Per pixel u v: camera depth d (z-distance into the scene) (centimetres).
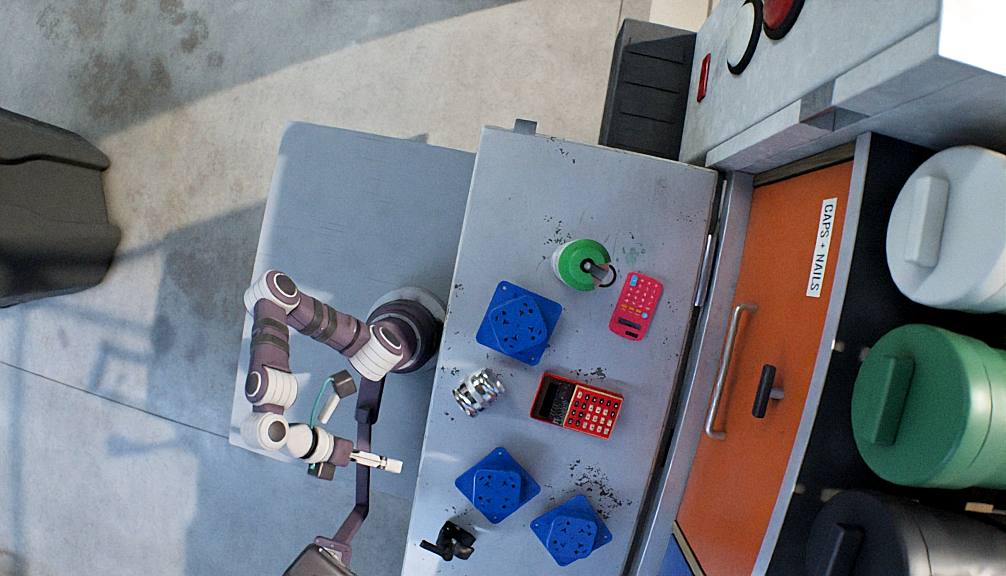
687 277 80.8
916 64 32.2
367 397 90.3
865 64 38.9
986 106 34.6
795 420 53.6
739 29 68.5
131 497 178.9
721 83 79.8
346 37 162.3
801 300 57.8
